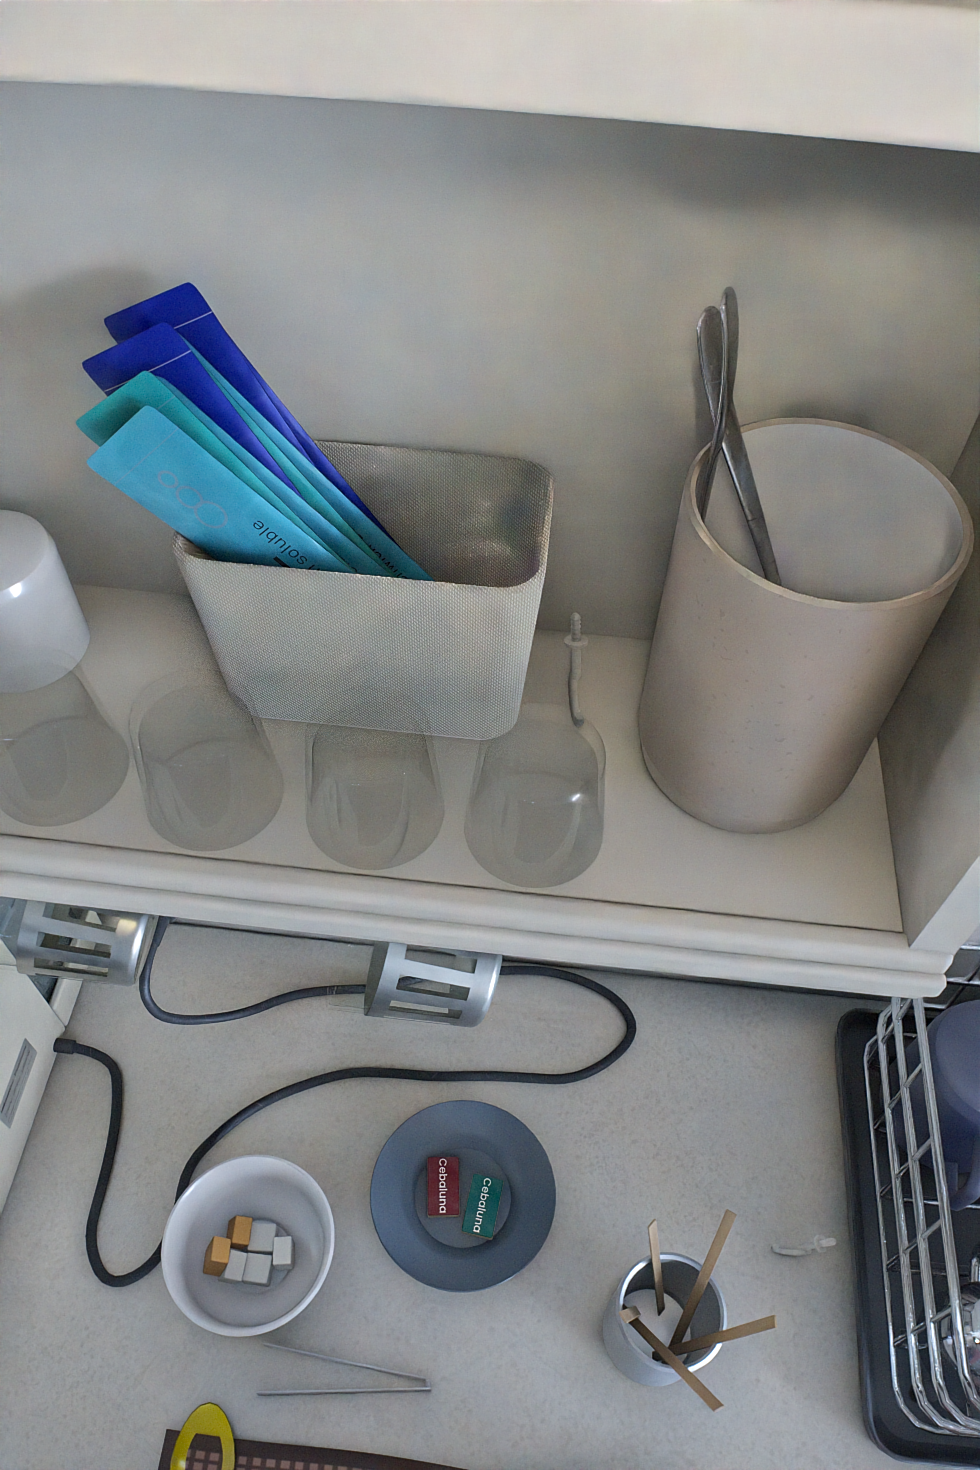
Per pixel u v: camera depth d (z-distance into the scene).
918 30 0.168
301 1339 0.630
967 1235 0.670
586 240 0.349
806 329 0.365
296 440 0.399
